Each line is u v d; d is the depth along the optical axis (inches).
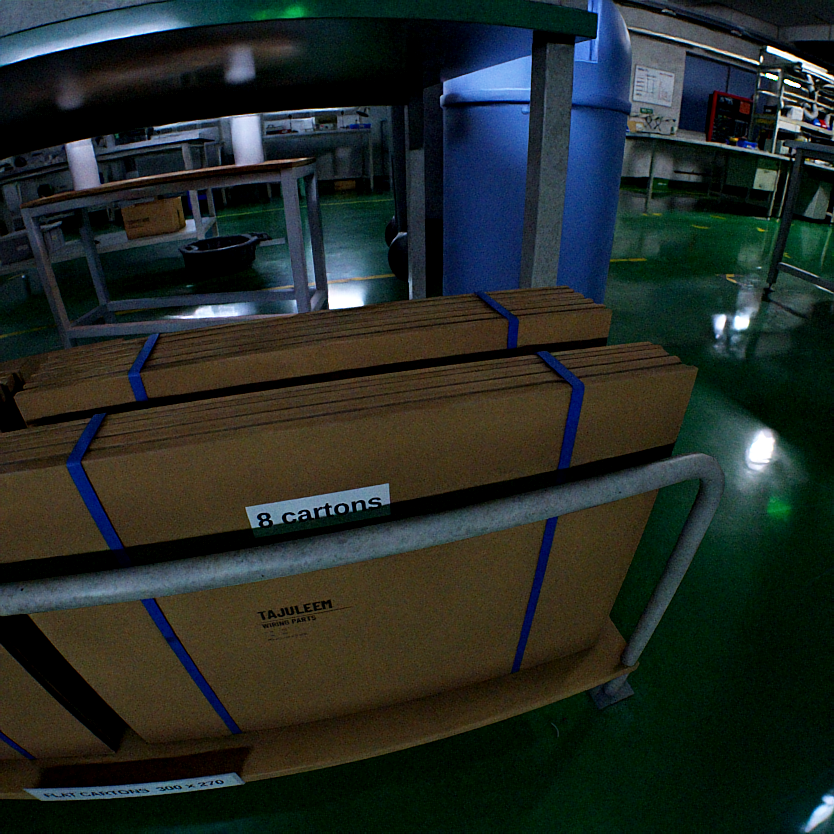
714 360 57.75
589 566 17.67
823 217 207.31
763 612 26.08
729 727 20.30
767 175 181.55
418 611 16.31
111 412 14.43
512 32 17.48
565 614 19.26
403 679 18.82
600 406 13.29
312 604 14.72
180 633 14.06
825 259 122.75
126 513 11.18
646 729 20.99
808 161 183.26
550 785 19.15
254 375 15.29
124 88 22.90
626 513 16.45
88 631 13.08
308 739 18.47
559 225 23.02
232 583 10.67
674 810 17.30
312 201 59.50
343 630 15.87
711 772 18.50
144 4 12.80
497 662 20.07
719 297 81.35
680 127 282.82
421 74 30.90
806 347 62.12
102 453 10.53
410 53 22.71
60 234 109.57
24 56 12.27
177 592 10.38
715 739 19.90
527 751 20.70
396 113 69.72
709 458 13.82
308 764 17.51
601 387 12.91
